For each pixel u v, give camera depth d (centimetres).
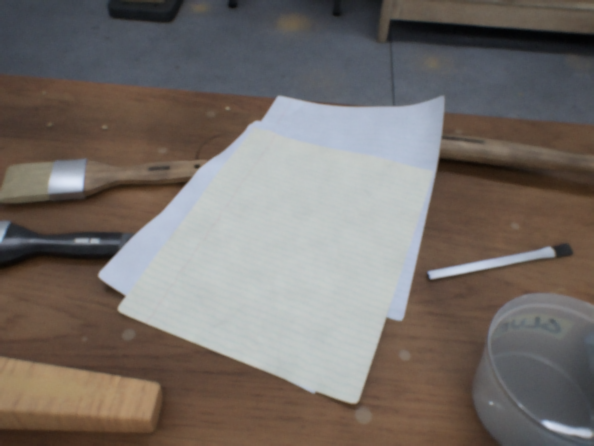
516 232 52.0
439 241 50.9
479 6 212.6
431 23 242.2
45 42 219.6
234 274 47.2
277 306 45.0
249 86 202.5
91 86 66.8
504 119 64.8
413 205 53.8
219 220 51.5
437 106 57.8
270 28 234.3
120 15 233.7
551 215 53.8
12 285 45.8
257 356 41.8
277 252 49.0
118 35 225.6
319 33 232.6
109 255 47.5
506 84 209.1
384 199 54.2
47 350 41.7
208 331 43.2
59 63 209.1
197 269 47.4
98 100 64.8
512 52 226.3
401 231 51.3
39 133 60.1
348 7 250.6
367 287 46.7
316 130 61.8
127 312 44.0
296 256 48.8
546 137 62.6
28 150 58.0
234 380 40.5
